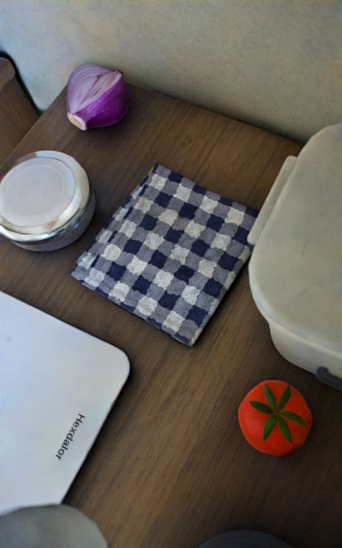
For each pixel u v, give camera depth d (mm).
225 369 406
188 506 368
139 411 403
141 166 505
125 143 521
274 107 496
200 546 347
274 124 520
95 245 461
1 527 209
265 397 352
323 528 349
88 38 557
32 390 405
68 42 585
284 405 348
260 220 283
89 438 382
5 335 429
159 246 446
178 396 403
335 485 359
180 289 426
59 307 452
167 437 391
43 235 431
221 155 496
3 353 422
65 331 422
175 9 447
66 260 472
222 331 420
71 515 204
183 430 391
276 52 430
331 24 374
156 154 509
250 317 421
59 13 542
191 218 454
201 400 399
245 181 479
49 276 468
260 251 270
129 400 407
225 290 424
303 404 352
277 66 444
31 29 600
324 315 250
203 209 456
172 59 514
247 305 426
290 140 491
